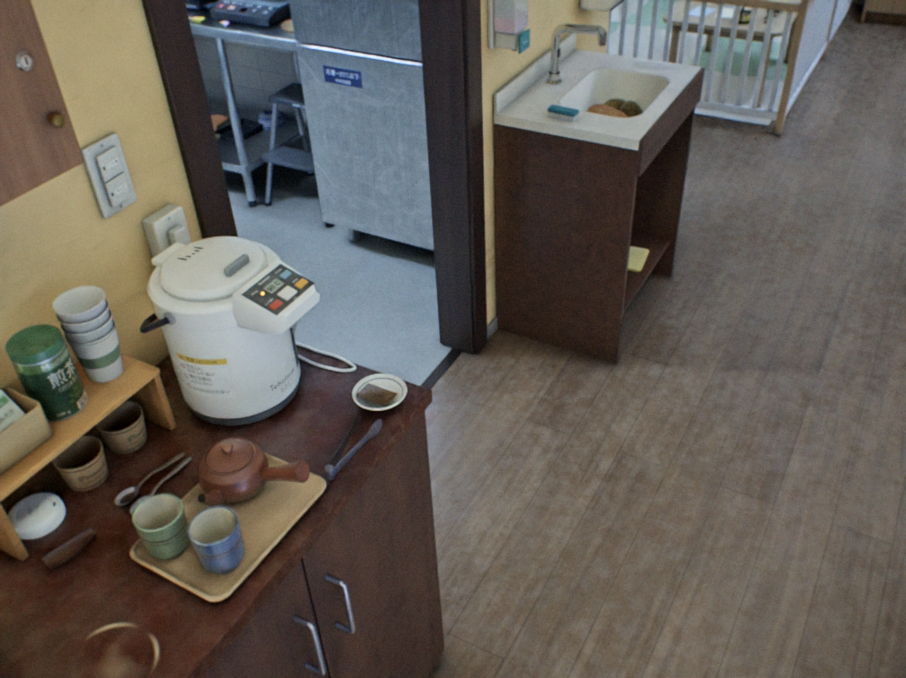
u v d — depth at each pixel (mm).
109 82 1312
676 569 2183
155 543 1156
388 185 3130
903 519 2281
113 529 1248
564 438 2571
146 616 1129
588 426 2608
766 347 2874
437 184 2562
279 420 1419
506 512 2353
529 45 2399
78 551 1207
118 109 1341
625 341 2929
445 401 2723
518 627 2069
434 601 1798
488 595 2144
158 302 1281
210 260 1318
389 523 1487
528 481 2440
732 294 3123
